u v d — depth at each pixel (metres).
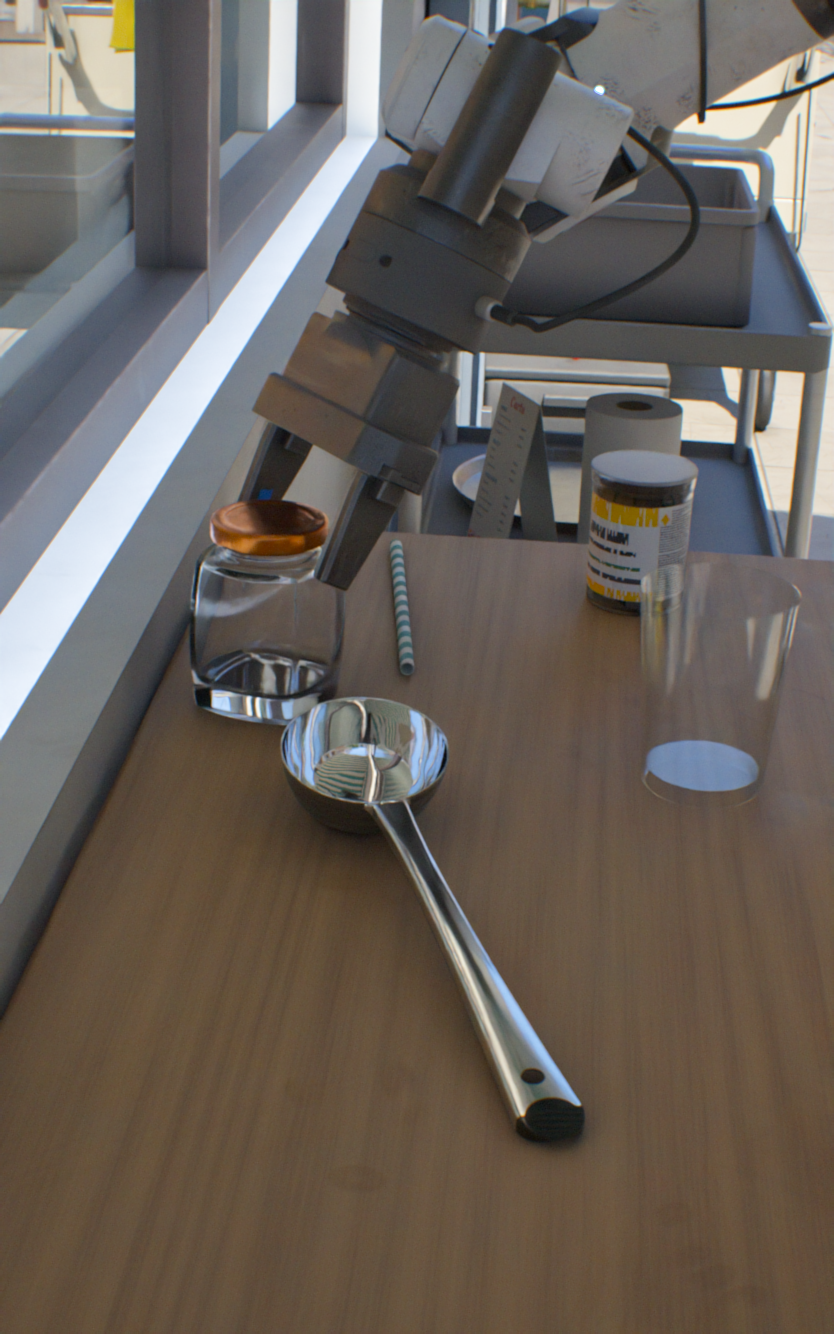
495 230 1.044
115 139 1.473
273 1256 0.698
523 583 1.296
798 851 0.982
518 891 0.938
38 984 0.850
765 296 2.373
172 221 1.711
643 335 2.132
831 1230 0.719
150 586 1.184
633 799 1.027
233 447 1.431
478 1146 0.760
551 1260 0.701
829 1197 0.737
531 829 0.994
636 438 2.316
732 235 2.182
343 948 0.887
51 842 0.935
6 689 1.046
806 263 6.614
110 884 0.930
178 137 1.683
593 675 1.167
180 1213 0.717
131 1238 0.703
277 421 1.091
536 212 1.297
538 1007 0.849
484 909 0.922
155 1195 0.726
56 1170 0.736
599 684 1.156
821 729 1.111
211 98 1.672
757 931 0.912
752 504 2.768
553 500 2.741
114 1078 0.791
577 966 0.880
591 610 1.258
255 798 1.013
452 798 1.021
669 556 1.239
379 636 1.208
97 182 1.428
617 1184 0.742
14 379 1.248
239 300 1.830
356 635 1.208
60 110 1.306
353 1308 0.675
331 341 1.080
